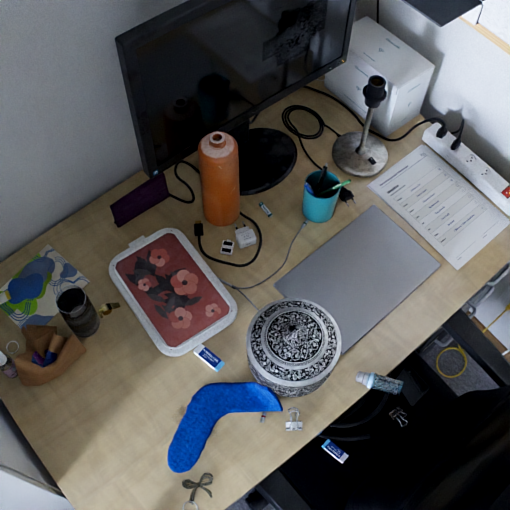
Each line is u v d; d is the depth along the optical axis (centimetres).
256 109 131.8
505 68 132.6
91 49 110.8
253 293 132.8
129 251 132.3
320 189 142.2
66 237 138.5
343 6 124.4
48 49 103.5
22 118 111.3
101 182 143.0
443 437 114.0
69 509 129.2
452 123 159.4
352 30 147.4
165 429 118.1
